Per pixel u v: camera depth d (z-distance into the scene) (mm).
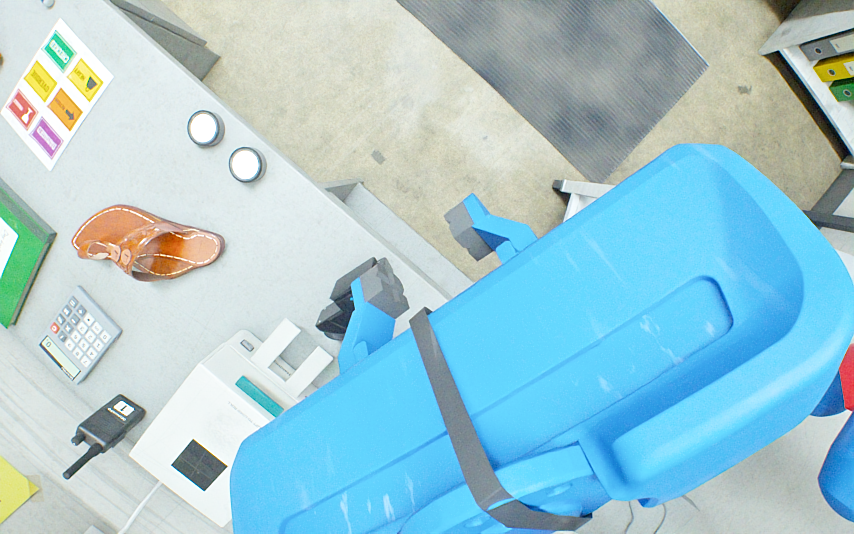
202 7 1217
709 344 92
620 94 1309
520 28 1259
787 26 1212
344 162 1340
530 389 110
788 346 73
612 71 1293
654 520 765
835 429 875
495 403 112
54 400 637
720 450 81
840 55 1102
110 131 583
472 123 1325
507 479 88
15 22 536
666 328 99
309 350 667
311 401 148
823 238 82
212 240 608
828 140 1357
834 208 1312
